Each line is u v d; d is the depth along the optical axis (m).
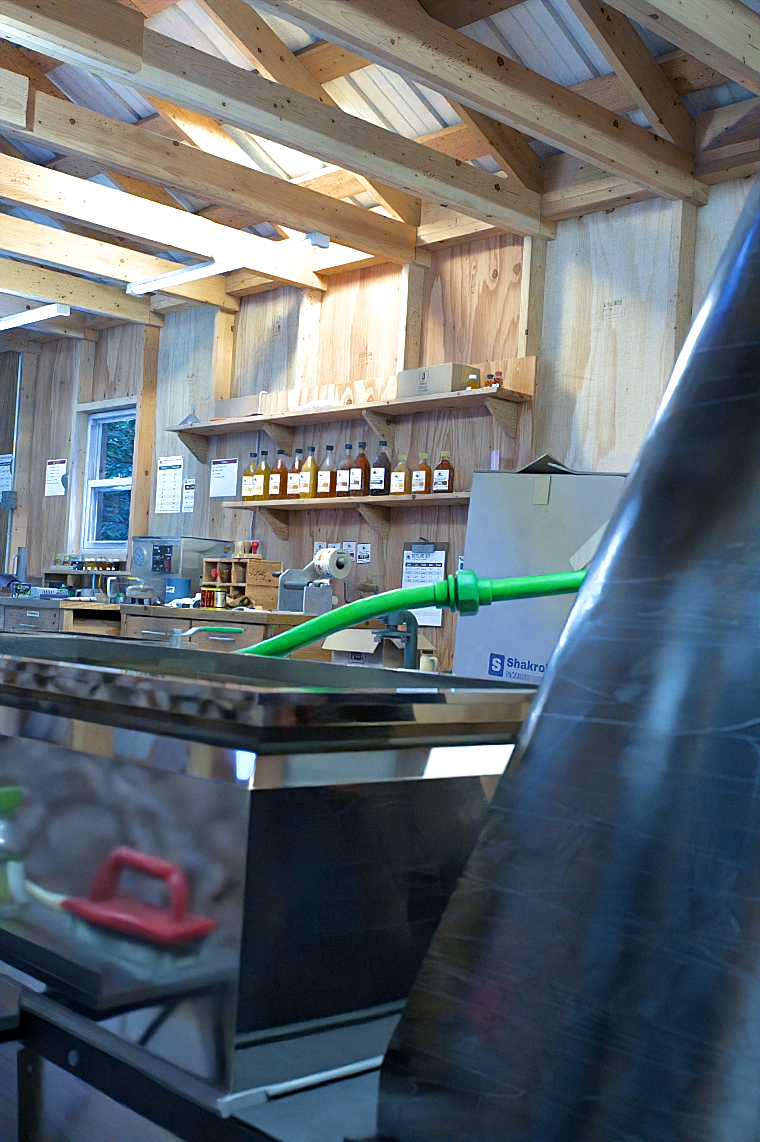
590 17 3.767
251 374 5.864
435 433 4.830
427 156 4.142
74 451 6.824
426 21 3.248
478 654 3.279
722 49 3.047
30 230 5.231
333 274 5.475
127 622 5.152
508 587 1.714
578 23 4.034
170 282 5.360
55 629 5.658
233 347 5.979
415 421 4.913
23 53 5.239
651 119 4.024
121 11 3.315
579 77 4.231
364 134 3.952
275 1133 0.816
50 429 7.196
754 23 3.139
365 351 5.302
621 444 4.324
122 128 4.083
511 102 3.475
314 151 3.858
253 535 5.609
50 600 5.648
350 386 5.203
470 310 4.879
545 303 4.610
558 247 4.583
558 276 4.574
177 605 5.153
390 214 4.991
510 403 4.512
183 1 4.649
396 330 5.173
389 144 4.026
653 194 4.255
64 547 6.823
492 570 3.262
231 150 5.194
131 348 6.630
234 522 5.716
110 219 4.771
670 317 4.109
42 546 7.175
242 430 5.668
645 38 3.997
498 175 4.767
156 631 4.996
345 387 5.225
